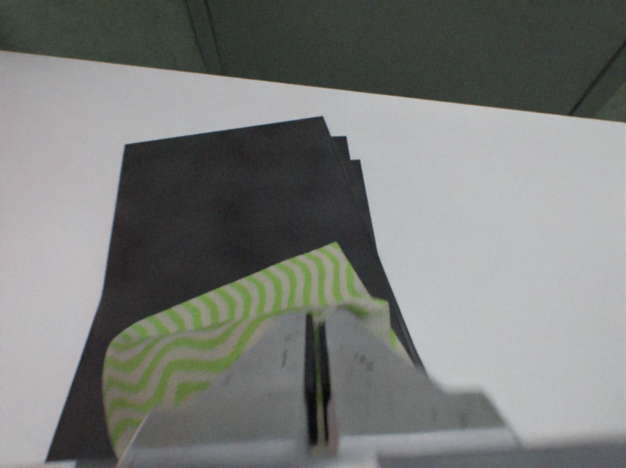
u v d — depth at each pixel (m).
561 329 0.218
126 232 0.208
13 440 0.183
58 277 0.241
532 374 0.202
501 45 0.681
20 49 0.546
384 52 0.751
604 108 0.762
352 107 0.359
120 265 0.195
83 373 0.169
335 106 0.360
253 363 0.073
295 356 0.074
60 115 0.351
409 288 0.235
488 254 0.251
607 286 0.236
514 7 0.623
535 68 0.701
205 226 0.211
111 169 0.305
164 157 0.248
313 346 0.086
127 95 0.372
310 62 0.815
